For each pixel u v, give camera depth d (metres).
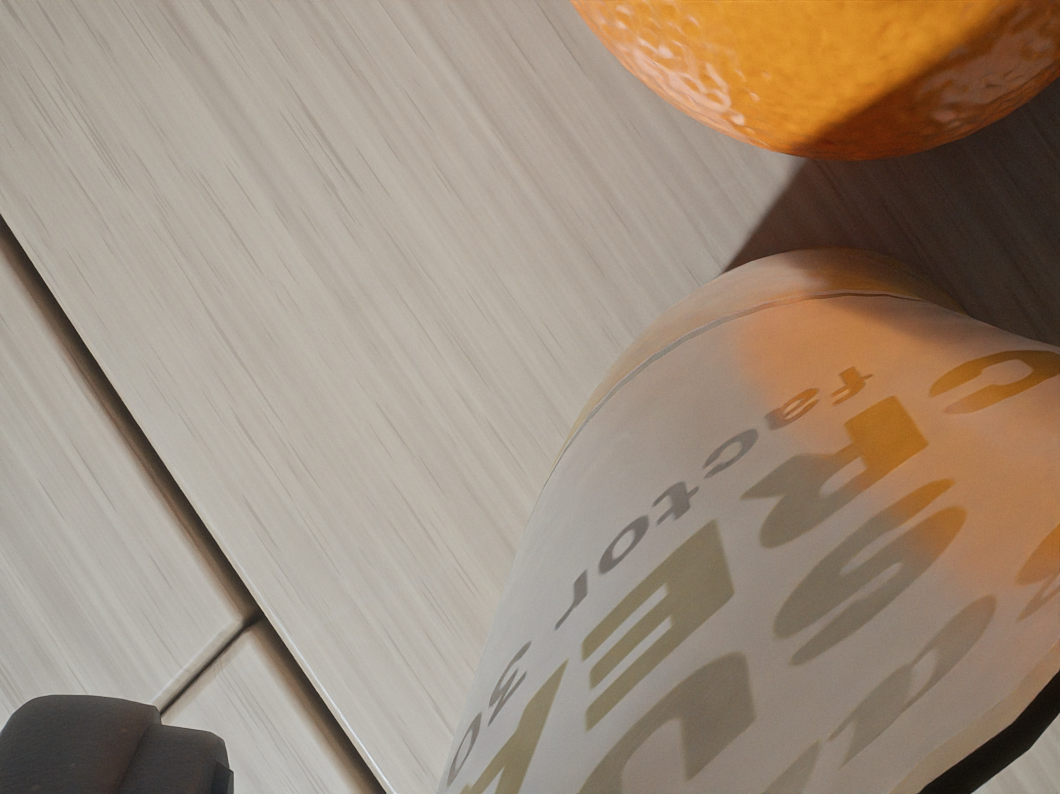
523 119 0.210
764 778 0.088
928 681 0.081
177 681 0.224
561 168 0.210
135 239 0.220
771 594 0.103
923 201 0.203
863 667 0.089
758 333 0.136
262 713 0.222
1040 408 0.099
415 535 0.216
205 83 0.217
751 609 0.104
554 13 0.209
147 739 0.093
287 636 0.220
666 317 0.158
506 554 0.215
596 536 0.127
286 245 0.216
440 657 0.217
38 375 0.224
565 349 0.211
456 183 0.212
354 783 0.221
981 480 0.096
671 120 0.207
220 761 0.096
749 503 0.114
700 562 0.113
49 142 0.221
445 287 0.213
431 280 0.214
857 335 0.126
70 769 0.088
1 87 0.221
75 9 0.219
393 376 0.215
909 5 0.150
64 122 0.220
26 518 0.225
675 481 0.123
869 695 0.086
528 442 0.213
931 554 0.093
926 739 0.073
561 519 0.135
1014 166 0.201
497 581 0.215
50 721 0.092
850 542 0.101
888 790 0.072
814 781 0.083
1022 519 0.088
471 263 0.213
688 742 0.098
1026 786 0.206
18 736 0.091
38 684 0.227
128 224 0.220
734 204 0.207
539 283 0.211
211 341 0.219
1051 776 0.205
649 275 0.209
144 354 0.221
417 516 0.216
